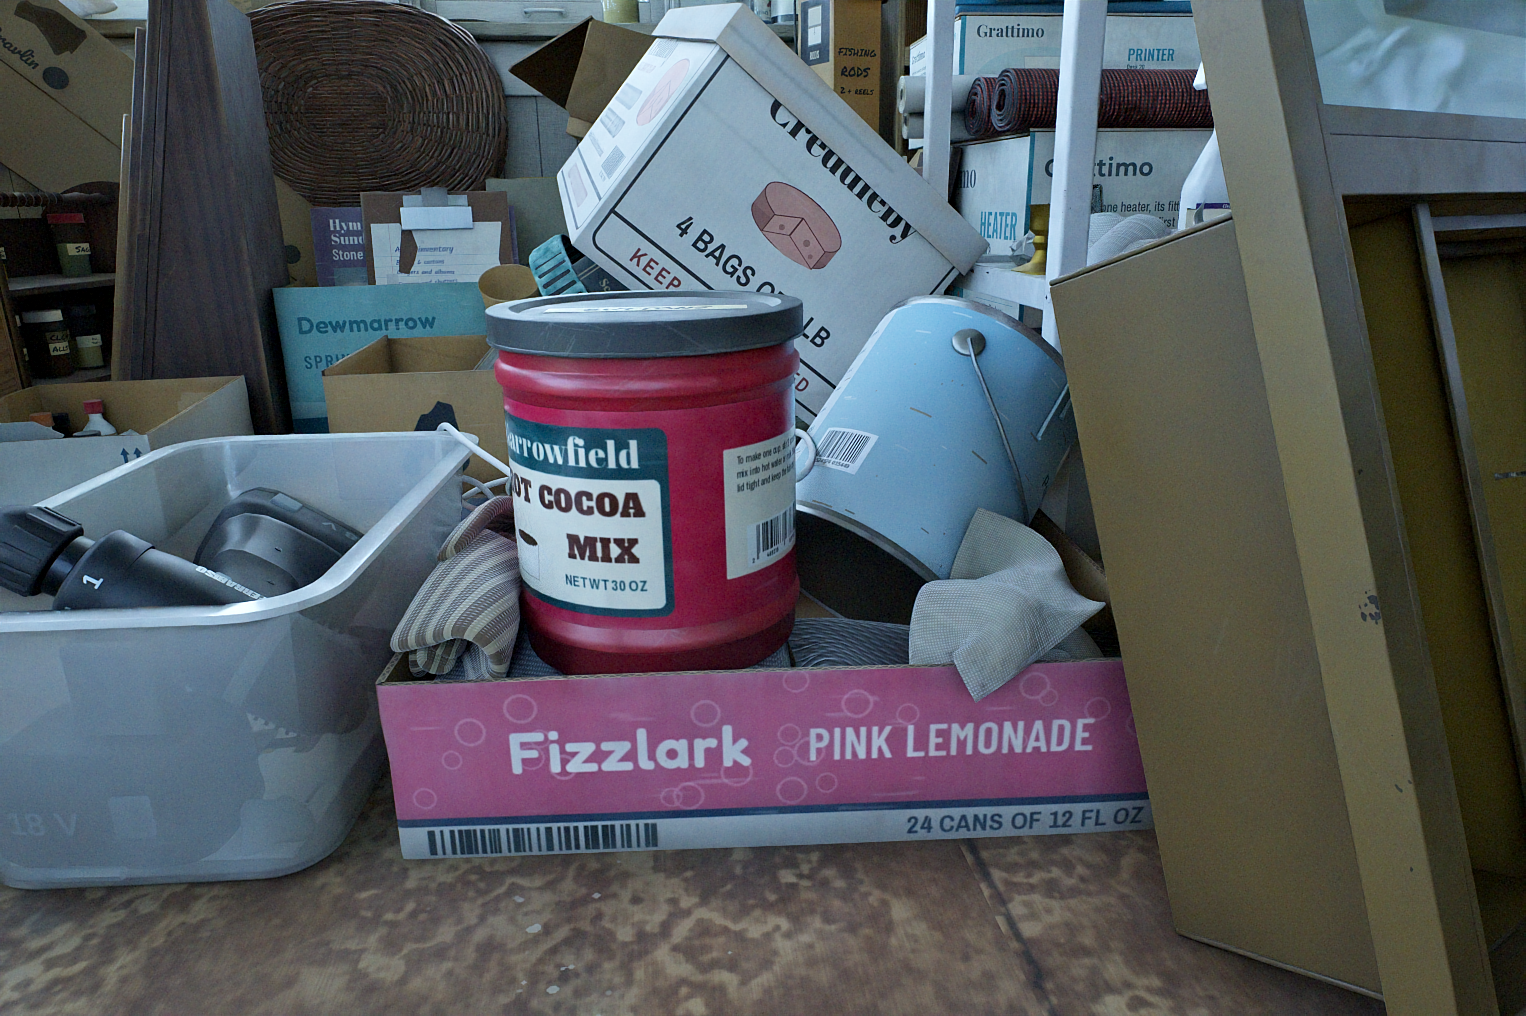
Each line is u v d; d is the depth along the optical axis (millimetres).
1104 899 465
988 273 926
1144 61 1610
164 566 515
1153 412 405
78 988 419
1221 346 375
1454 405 410
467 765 483
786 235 912
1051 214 775
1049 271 785
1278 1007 402
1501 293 661
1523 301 673
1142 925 448
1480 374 635
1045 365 656
